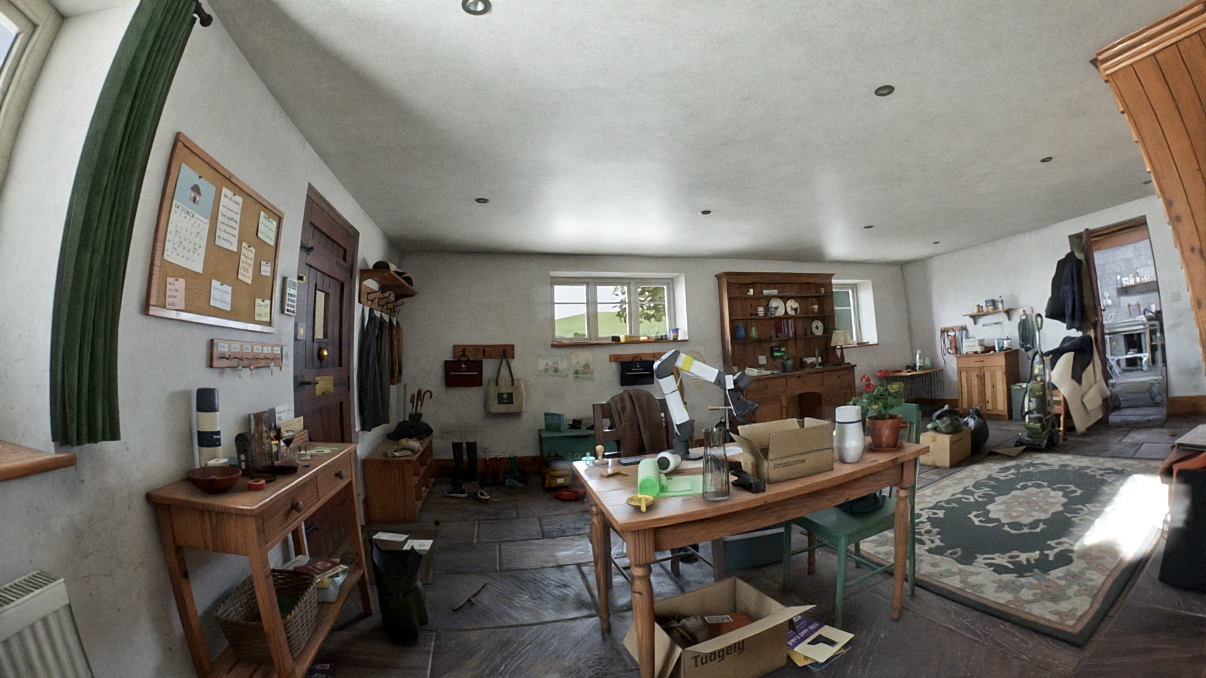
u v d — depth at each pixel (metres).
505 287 4.373
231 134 1.134
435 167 2.297
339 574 1.341
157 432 0.746
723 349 4.964
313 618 0.992
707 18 1.312
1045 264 4.069
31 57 0.397
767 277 5.136
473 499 3.229
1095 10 0.975
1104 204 3.176
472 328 4.194
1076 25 1.077
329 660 1.059
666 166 2.520
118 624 0.408
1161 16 0.871
